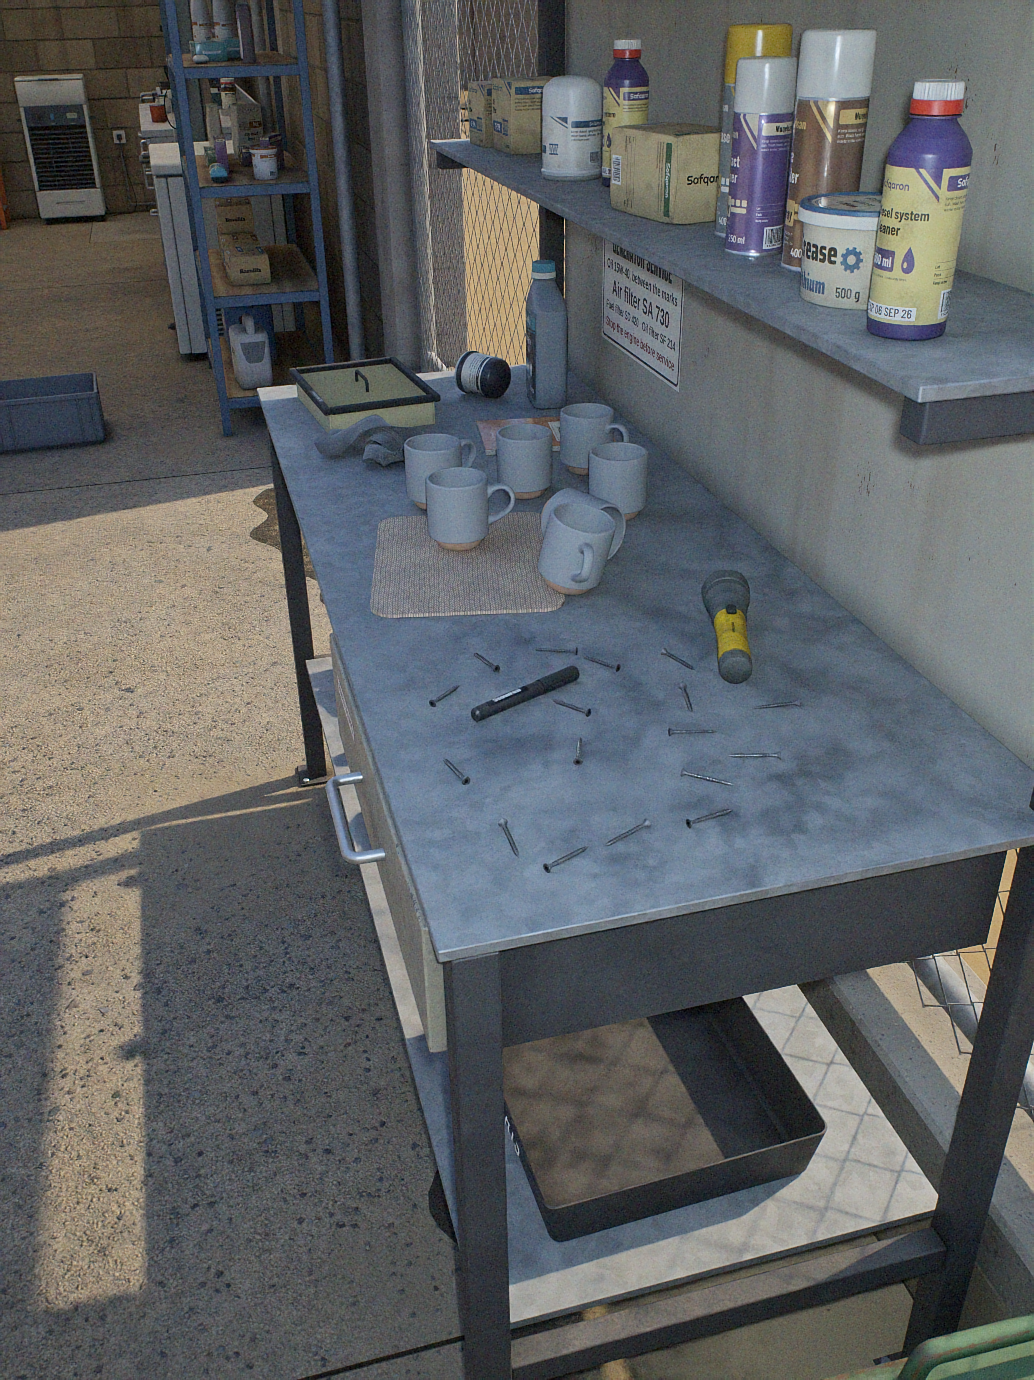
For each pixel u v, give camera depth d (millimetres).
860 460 1371
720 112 1582
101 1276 1661
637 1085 1544
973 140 1103
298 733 2860
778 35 1204
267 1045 2019
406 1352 1567
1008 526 1134
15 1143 1855
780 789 1132
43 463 4525
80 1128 1878
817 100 1076
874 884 1101
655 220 1399
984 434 862
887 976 1710
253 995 2119
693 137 1338
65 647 3254
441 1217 1732
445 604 1471
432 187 3804
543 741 1211
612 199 1470
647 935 1056
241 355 4743
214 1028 2054
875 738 1205
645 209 1412
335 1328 1591
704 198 1376
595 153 1691
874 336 940
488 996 986
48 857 2466
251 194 4381
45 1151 1842
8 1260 1684
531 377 2142
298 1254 1685
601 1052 1592
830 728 1223
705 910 1060
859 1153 1454
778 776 1151
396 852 1093
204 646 3246
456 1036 999
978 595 1194
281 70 4220
